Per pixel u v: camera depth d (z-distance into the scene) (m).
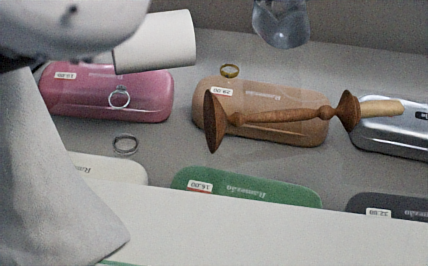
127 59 0.836
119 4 0.317
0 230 0.687
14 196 0.650
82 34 0.317
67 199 0.665
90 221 0.690
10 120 0.617
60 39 0.317
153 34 0.835
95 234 0.692
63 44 0.320
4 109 0.614
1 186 0.657
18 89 0.612
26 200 0.648
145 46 0.834
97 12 0.314
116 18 0.319
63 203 0.662
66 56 0.332
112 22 0.319
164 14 0.850
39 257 0.677
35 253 0.675
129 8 0.321
